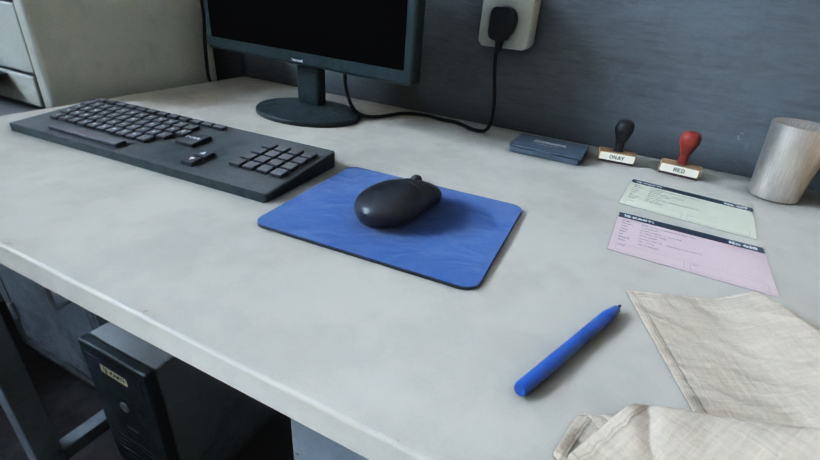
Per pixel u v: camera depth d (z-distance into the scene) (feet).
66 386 3.847
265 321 1.076
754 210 1.921
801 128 2.033
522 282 1.306
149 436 2.737
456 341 1.066
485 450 0.819
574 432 0.863
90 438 2.981
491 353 1.040
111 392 2.727
